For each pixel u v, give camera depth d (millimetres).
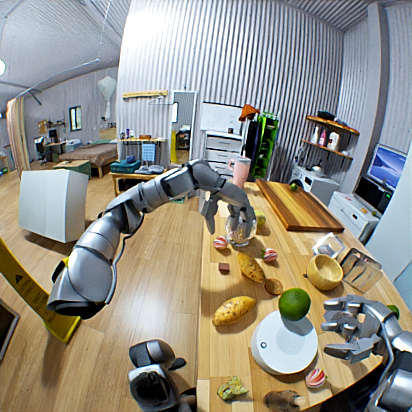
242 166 850
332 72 1545
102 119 3998
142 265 1416
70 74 2853
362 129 1301
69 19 830
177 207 2413
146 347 345
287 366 175
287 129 2172
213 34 1441
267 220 677
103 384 459
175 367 681
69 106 3670
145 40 1433
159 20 1249
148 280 1285
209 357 223
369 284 310
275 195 857
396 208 760
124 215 278
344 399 96
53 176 1197
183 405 214
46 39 973
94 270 150
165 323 974
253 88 1888
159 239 1768
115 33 1746
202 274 406
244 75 1787
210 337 261
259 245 530
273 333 238
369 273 310
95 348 658
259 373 192
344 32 989
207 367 205
